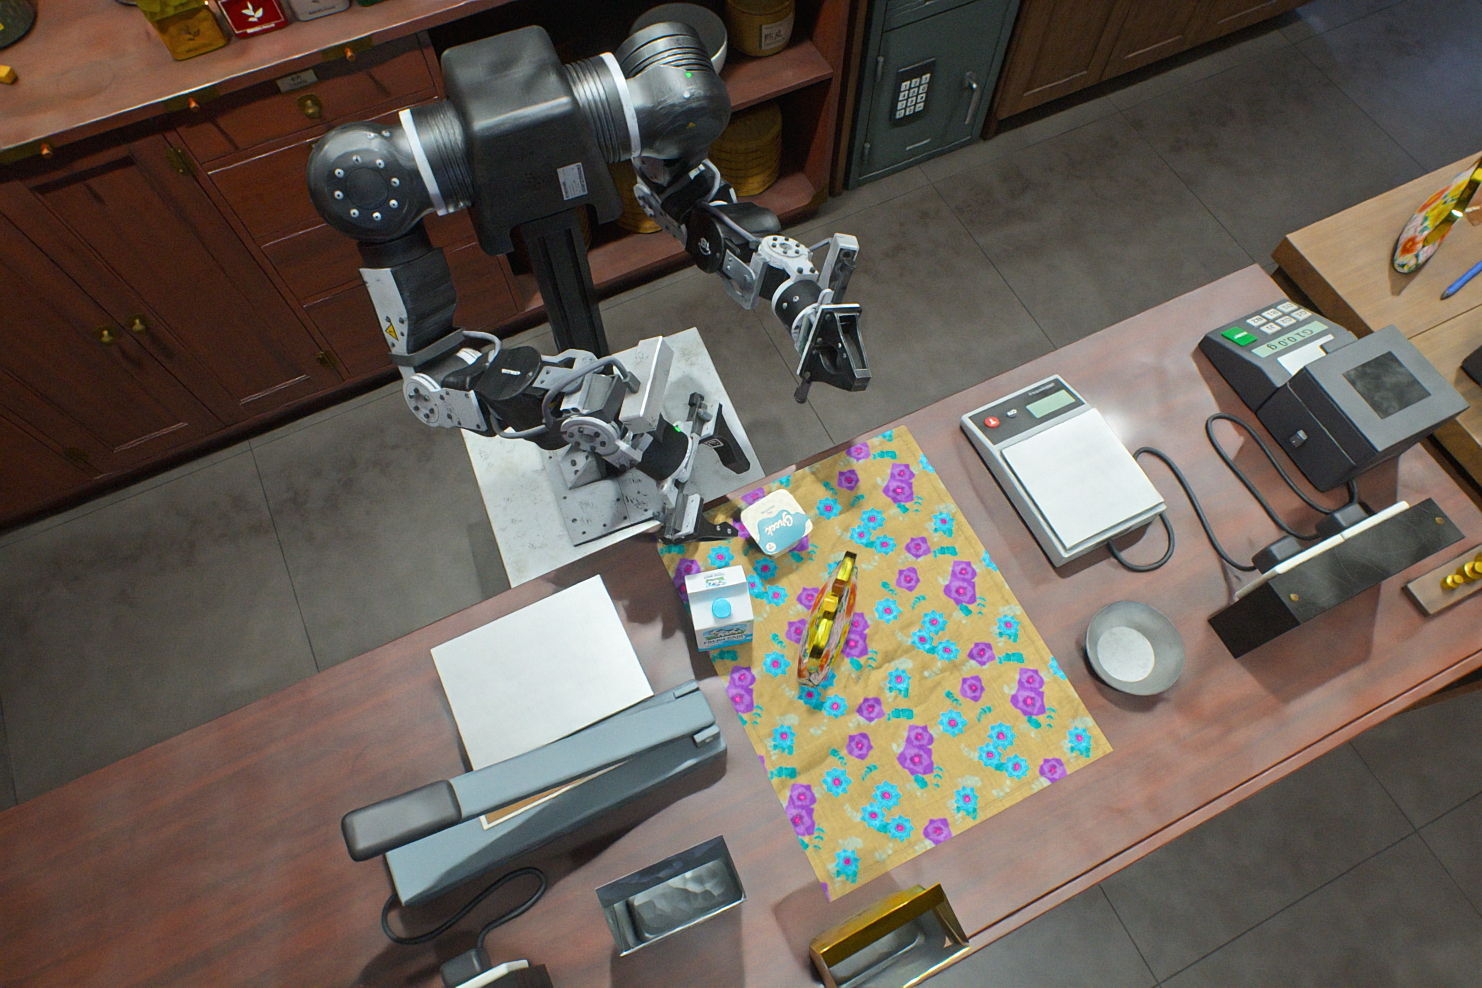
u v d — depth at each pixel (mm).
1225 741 959
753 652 997
